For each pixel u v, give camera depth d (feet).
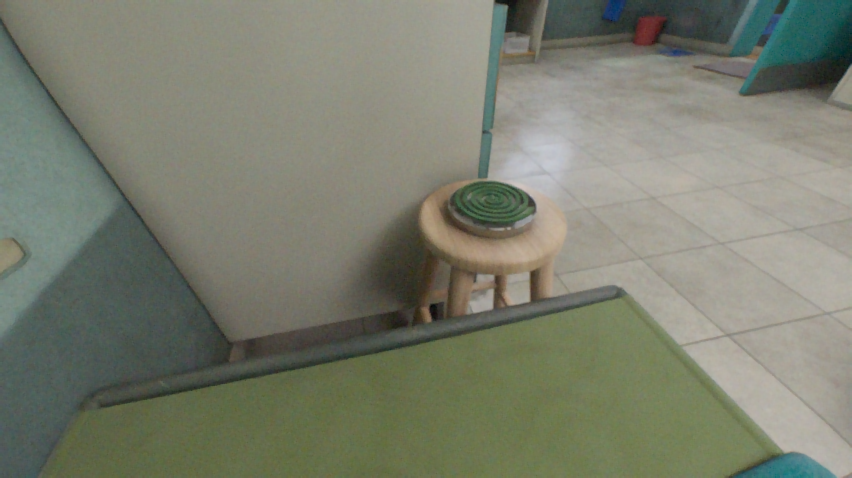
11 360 1.064
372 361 1.277
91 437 1.077
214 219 1.836
